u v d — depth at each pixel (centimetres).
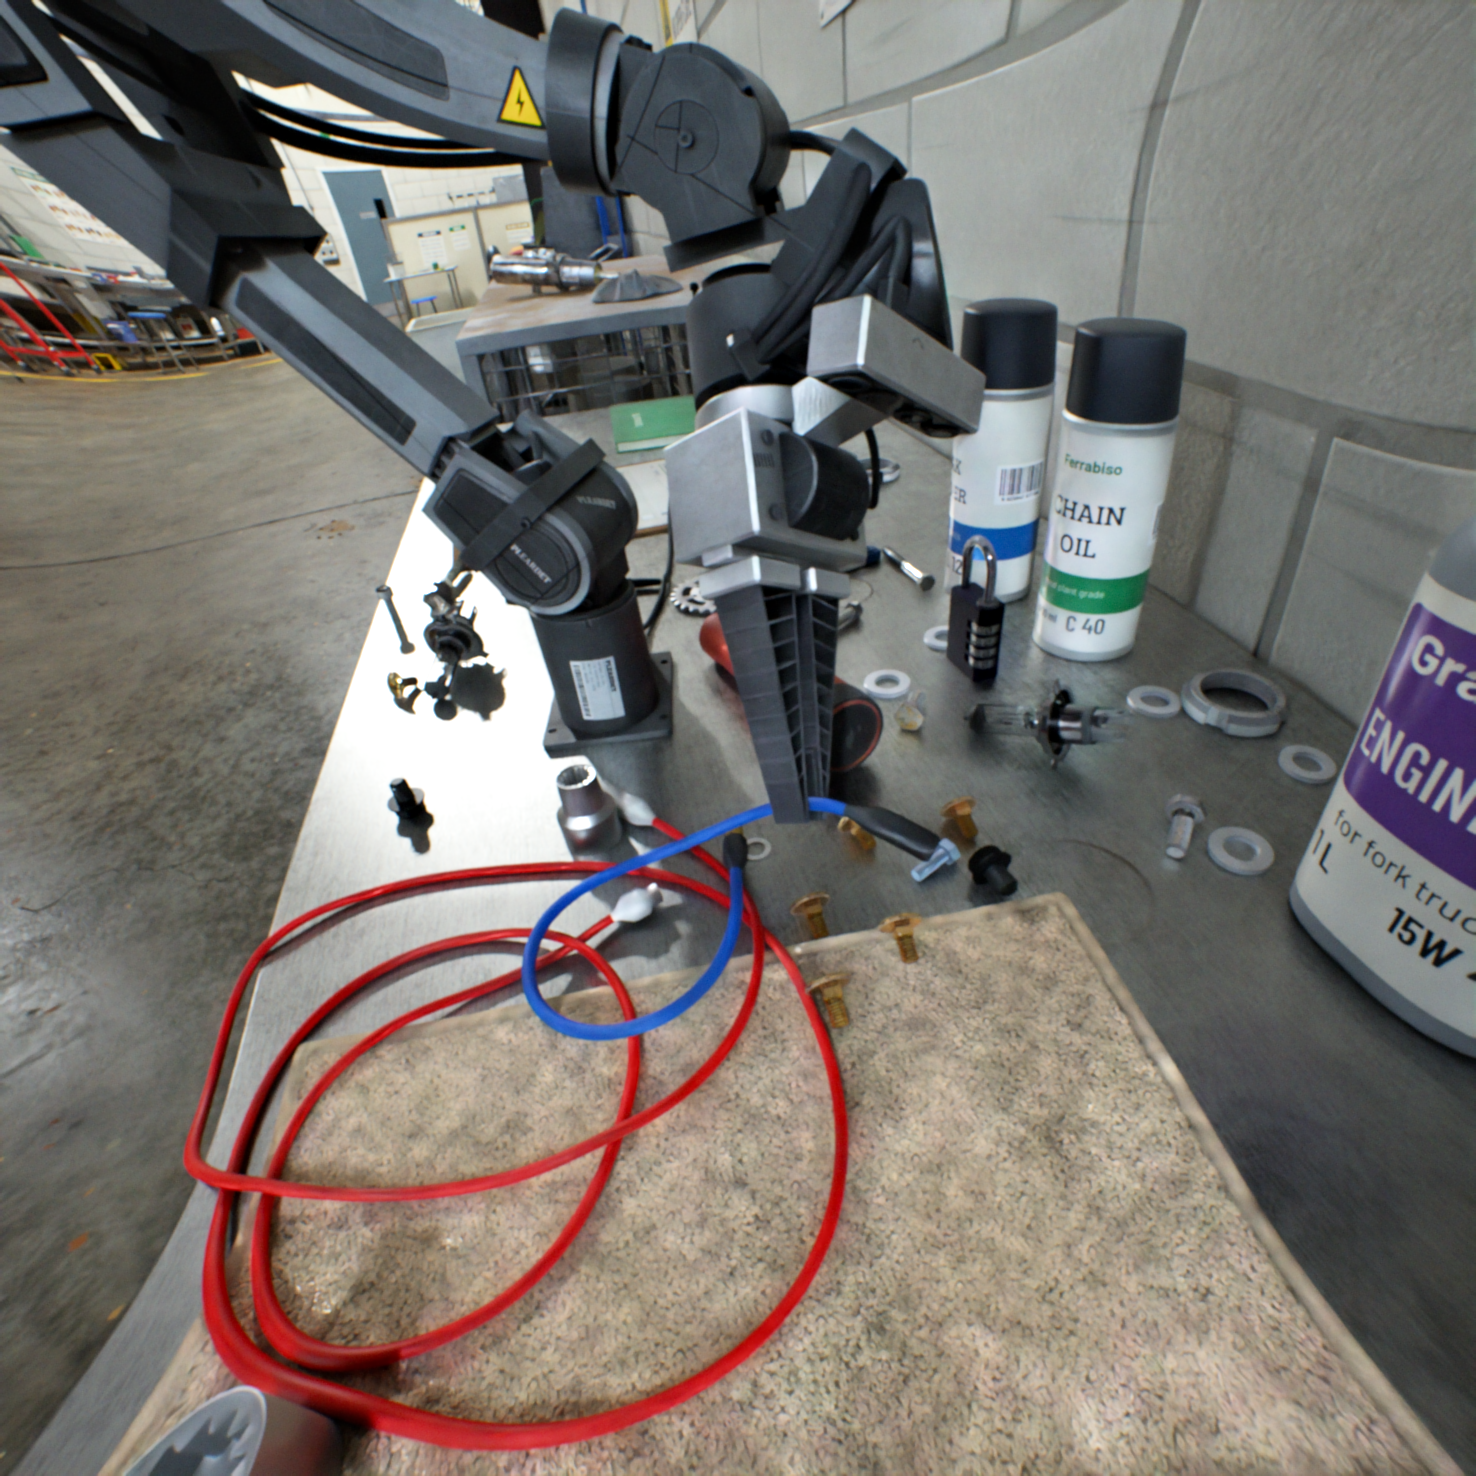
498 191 1123.3
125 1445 22.2
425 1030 31.5
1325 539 43.8
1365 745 27.1
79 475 518.7
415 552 76.1
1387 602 40.6
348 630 268.8
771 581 31.5
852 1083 28.2
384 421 38.0
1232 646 50.2
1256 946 31.7
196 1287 24.6
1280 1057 27.6
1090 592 47.2
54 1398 100.6
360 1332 22.6
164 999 144.4
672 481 32.9
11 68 30.8
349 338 36.1
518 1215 25.3
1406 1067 26.7
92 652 278.8
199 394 795.3
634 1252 24.2
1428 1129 25.1
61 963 154.3
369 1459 20.6
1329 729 42.6
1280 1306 21.3
